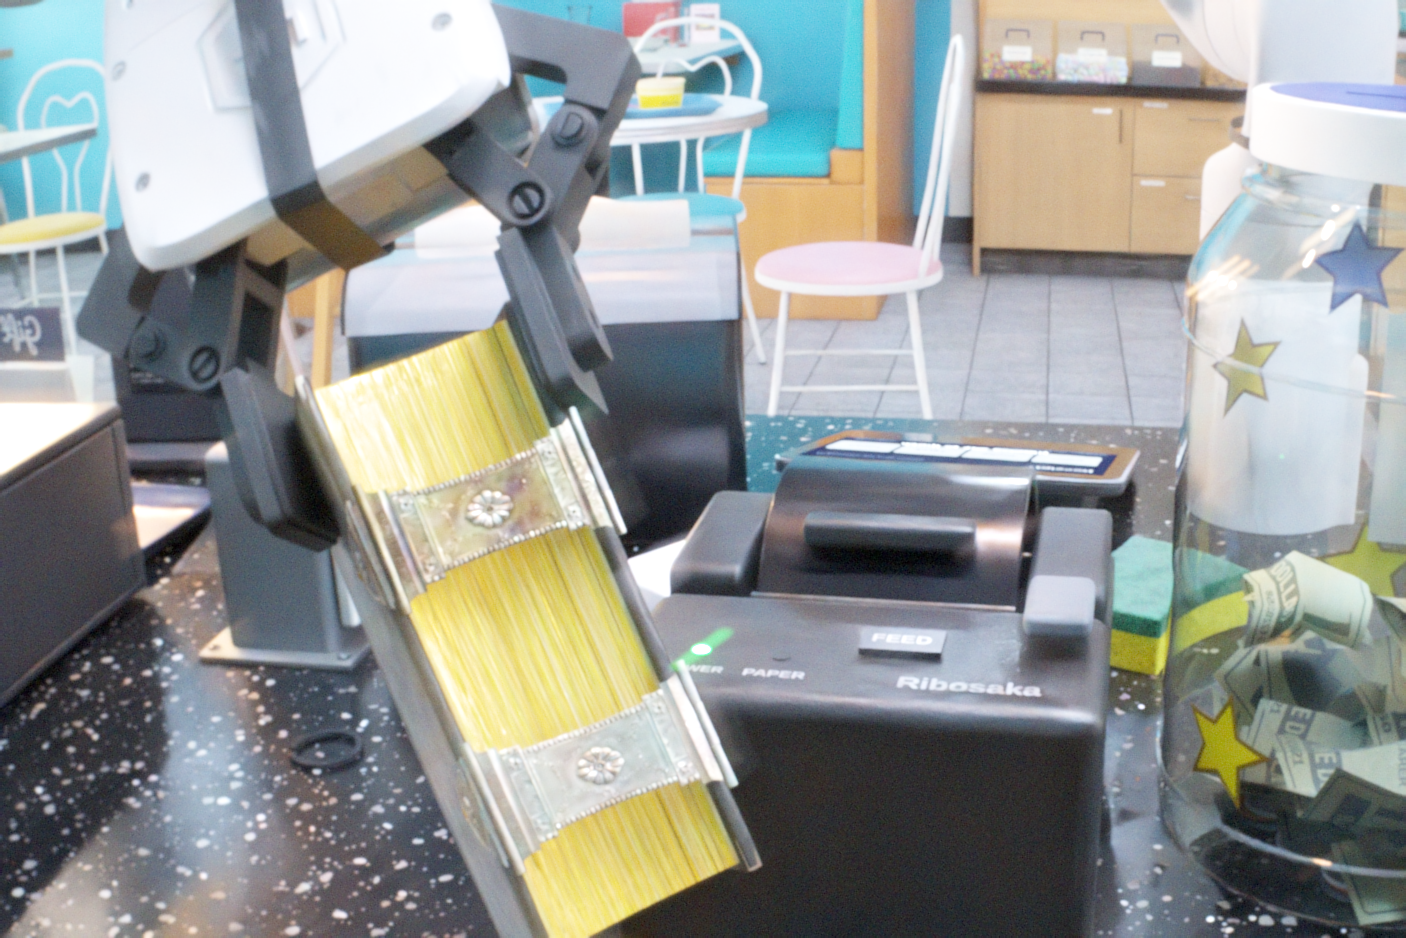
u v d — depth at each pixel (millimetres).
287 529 346
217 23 351
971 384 4116
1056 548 532
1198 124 5156
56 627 696
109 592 746
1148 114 5155
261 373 364
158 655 717
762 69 5788
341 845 570
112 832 566
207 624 753
